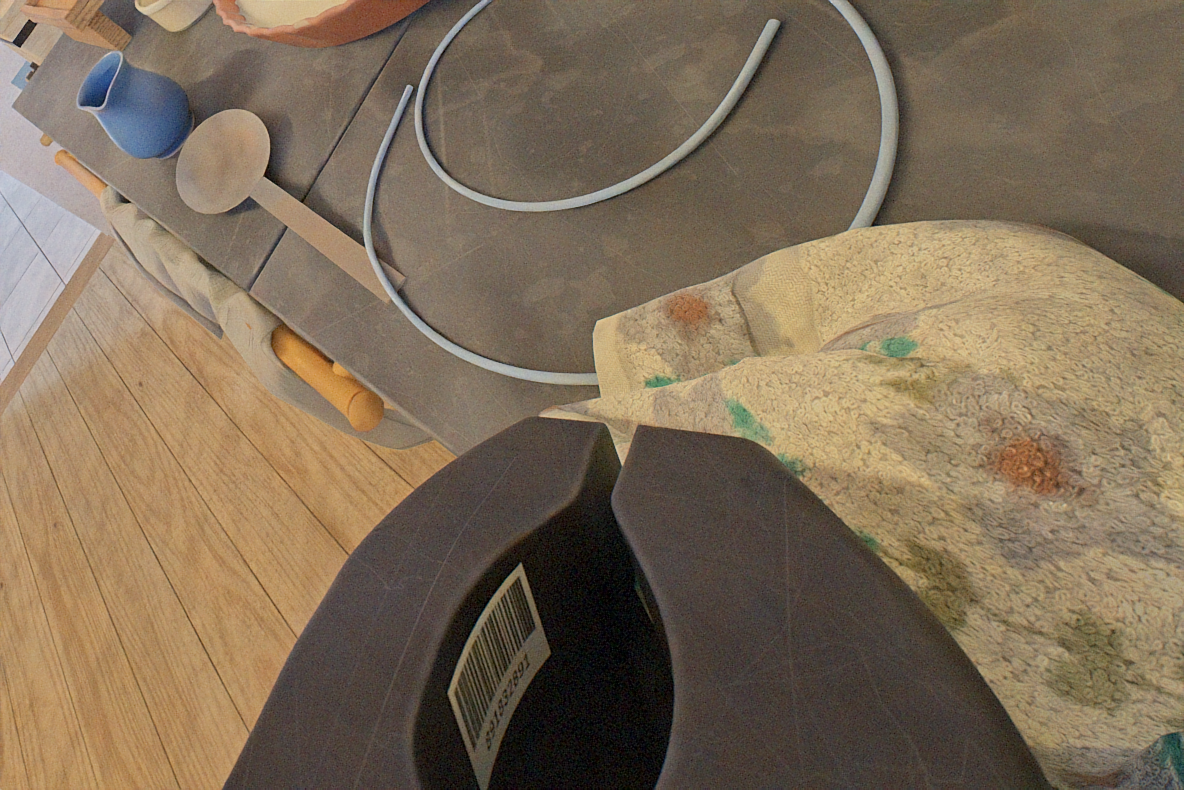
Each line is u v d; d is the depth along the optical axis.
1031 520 0.128
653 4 0.315
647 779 0.093
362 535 1.083
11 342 2.328
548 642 0.089
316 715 0.074
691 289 0.225
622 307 0.251
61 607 1.464
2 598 1.617
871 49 0.236
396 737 0.069
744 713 0.061
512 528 0.091
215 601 1.206
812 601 0.070
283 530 1.188
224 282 0.566
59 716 1.306
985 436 0.134
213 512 1.318
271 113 0.495
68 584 1.487
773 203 0.235
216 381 1.514
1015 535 0.129
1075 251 0.162
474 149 0.342
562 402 0.247
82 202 2.147
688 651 0.068
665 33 0.302
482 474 0.105
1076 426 0.128
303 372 0.456
